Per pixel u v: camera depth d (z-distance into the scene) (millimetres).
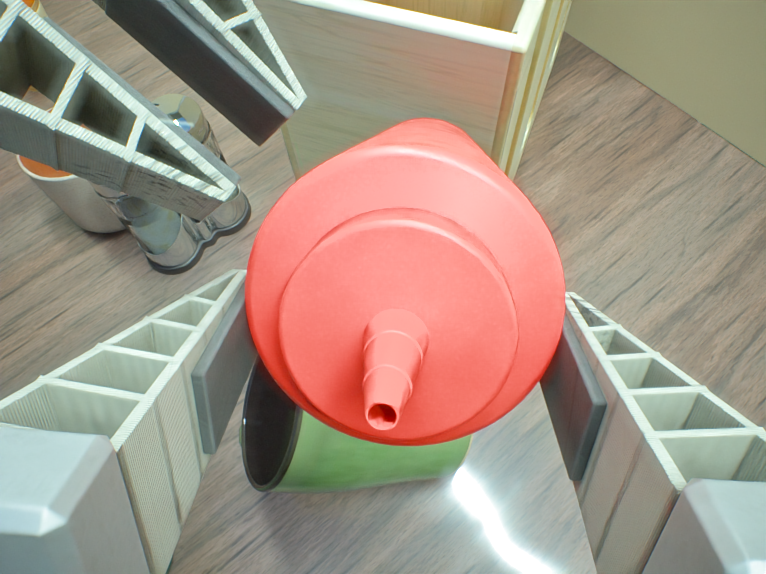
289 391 100
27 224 481
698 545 51
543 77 418
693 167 480
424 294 79
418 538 360
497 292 78
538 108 516
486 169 84
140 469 64
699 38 454
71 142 73
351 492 374
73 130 70
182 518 79
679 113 507
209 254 460
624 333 90
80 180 405
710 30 443
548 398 99
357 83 246
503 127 237
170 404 72
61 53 70
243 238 466
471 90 226
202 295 95
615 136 498
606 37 524
